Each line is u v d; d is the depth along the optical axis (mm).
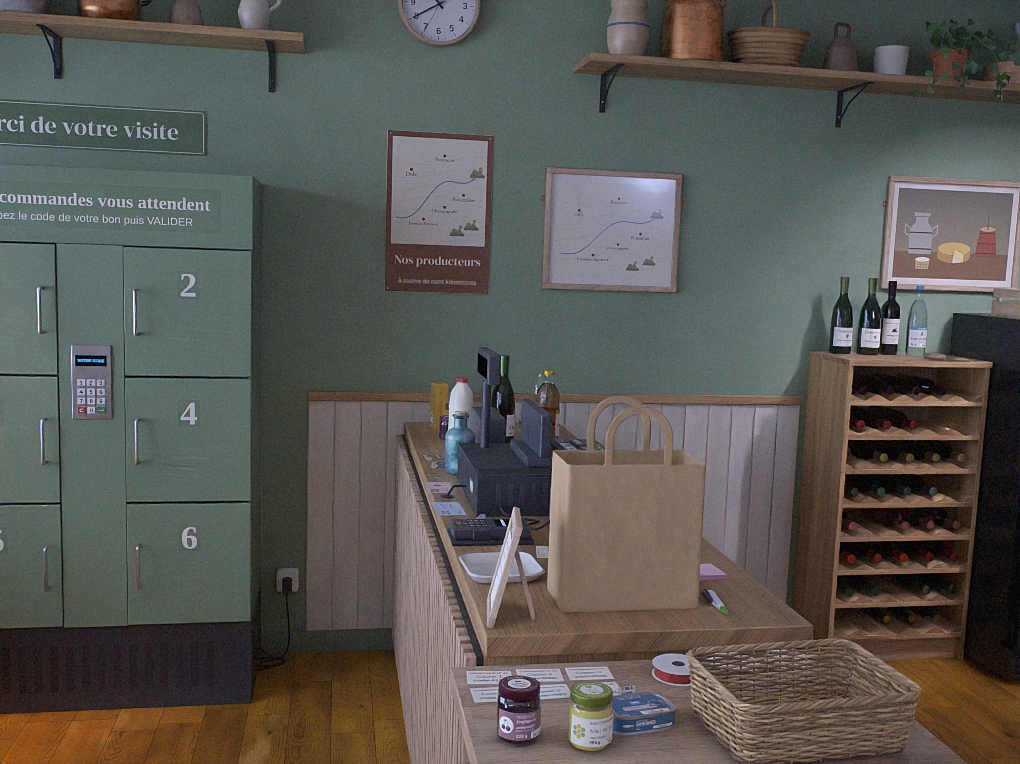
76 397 3247
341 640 3974
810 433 4163
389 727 3363
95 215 3211
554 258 3931
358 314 3834
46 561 3261
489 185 3855
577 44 3850
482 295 3909
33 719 3330
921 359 3962
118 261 3223
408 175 3797
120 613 3365
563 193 3905
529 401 2829
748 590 2045
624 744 1463
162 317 3264
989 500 3976
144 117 3608
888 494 4018
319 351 3826
